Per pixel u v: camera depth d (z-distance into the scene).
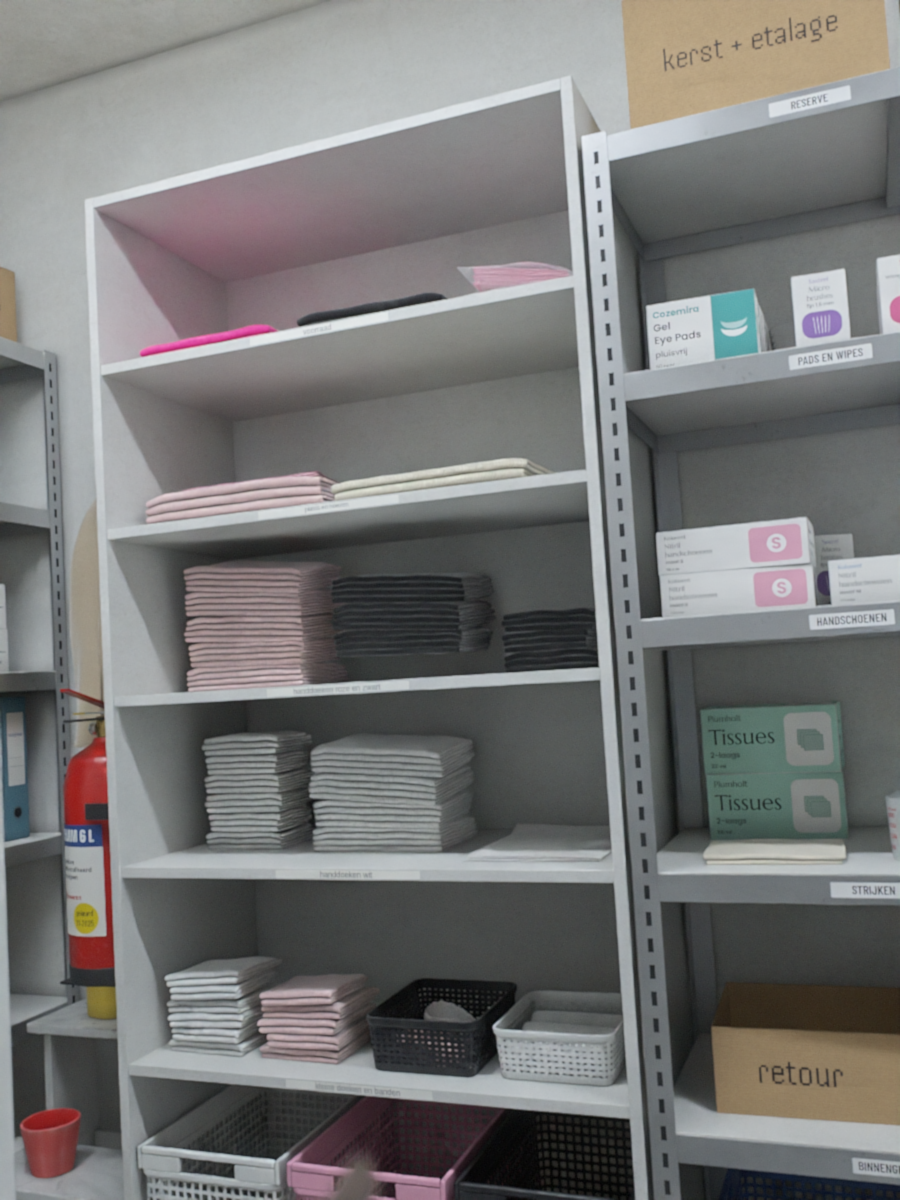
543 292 1.712
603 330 1.670
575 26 2.179
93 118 2.597
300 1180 1.811
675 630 1.617
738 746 1.871
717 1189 1.996
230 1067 1.886
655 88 1.724
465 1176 1.742
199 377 2.061
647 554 1.980
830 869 1.558
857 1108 1.588
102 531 1.990
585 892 2.098
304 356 1.969
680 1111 1.665
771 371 1.582
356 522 1.962
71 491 2.580
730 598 1.644
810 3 1.648
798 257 2.010
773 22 1.666
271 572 2.030
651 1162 1.640
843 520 1.966
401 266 2.285
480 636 2.013
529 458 2.170
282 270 2.383
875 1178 1.494
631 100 1.736
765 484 2.016
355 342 1.905
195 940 2.143
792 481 1.999
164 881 2.067
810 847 1.661
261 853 2.019
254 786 2.075
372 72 2.337
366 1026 1.971
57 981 2.543
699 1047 1.937
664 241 2.092
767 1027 1.857
